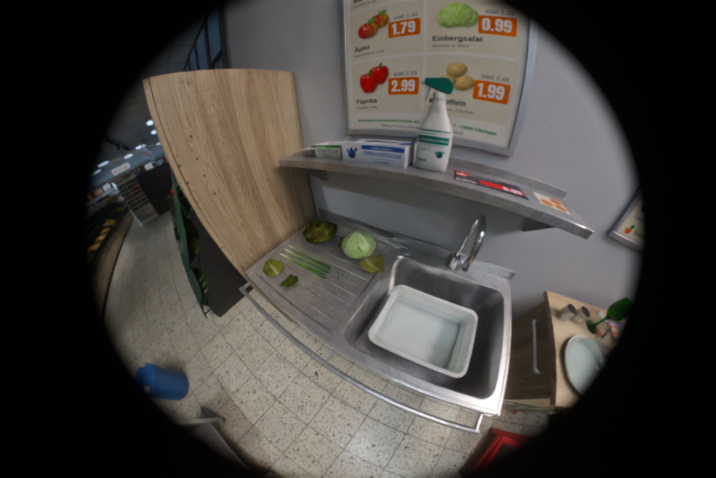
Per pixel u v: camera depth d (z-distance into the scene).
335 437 0.563
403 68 0.375
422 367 0.565
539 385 0.259
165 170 3.004
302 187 0.911
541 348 0.359
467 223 0.605
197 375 0.721
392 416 0.684
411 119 0.478
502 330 0.436
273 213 0.796
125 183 2.052
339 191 0.877
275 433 0.530
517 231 0.497
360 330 0.696
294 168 0.811
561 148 0.273
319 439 0.542
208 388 0.667
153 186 2.811
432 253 0.773
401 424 0.631
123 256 1.711
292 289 0.634
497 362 0.356
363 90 0.483
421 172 0.419
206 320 1.163
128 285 1.222
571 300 0.403
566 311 0.338
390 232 0.839
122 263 1.551
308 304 0.581
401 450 0.478
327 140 0.713
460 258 0.648
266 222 0.774
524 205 0.283
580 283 0.394
